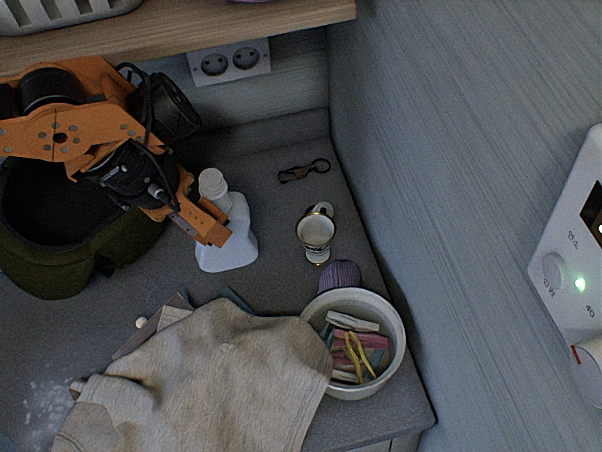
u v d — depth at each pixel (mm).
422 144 578
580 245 299
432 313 675
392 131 670
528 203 393
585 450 392
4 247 770
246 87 944
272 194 984
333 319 807
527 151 379
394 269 810
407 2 532
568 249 312
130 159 564
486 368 541
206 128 990
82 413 780
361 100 780
